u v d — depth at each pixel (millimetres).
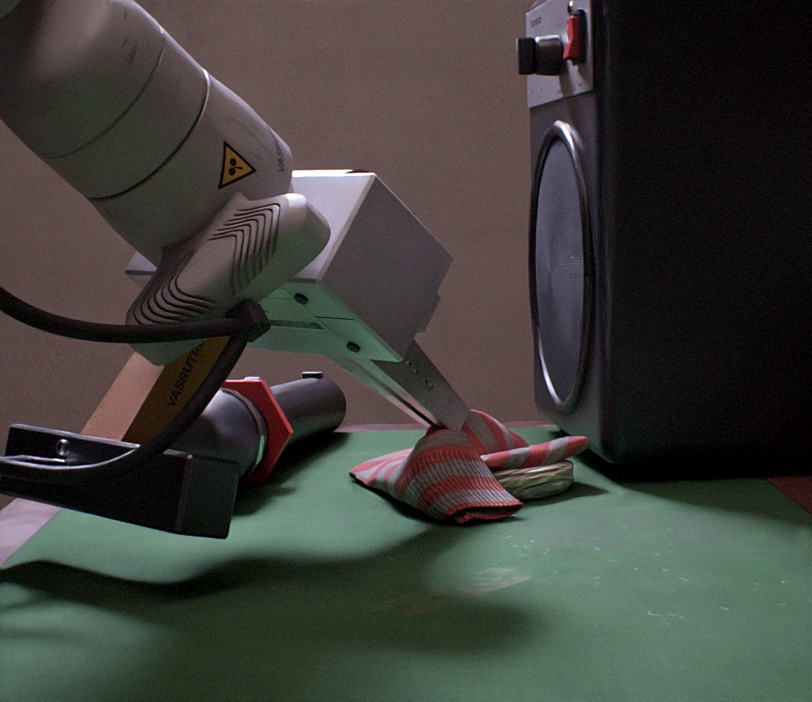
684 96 801
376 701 479
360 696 484
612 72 798
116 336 580
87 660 528
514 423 1040
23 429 676
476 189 1615
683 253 808
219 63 1604
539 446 798
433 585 618
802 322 818
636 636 542
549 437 978
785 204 811
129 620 577
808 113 808
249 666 517
